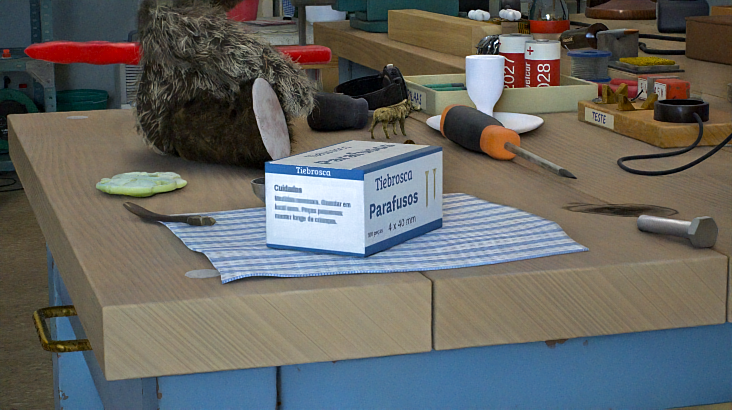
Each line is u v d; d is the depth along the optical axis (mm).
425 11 2193
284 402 885
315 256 912
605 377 937
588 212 1032
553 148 1285
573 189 1110
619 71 1817
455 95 1454
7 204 5705
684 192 1095
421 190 956
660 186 1118
